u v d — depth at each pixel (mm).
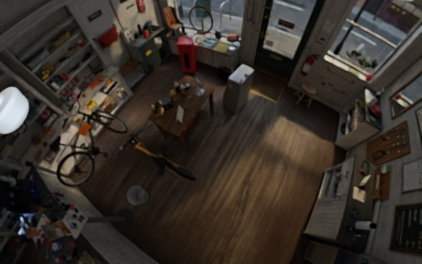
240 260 1986
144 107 3163
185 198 2402
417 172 1040
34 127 1888
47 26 1451
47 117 1973
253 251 2041
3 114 644
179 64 3728
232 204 2363
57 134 1989
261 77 3510
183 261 1976
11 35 1008
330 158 2658
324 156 2679
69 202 1797
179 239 2123
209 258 2004
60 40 1608
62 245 1259
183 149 2760
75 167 2197
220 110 3107
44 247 1212
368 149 2036
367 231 1319
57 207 1452
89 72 2512
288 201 2359
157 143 2809
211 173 2580
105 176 2520
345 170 1863
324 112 3113
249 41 2972
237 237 2142
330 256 1429
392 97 1797
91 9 1900
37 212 1376
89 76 2550
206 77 3506
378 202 1407
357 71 2259
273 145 2786
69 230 1153
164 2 2960
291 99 3246
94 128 2845
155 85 3432
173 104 2298
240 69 2464
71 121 2156
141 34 2995
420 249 700
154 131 2915
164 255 2005
